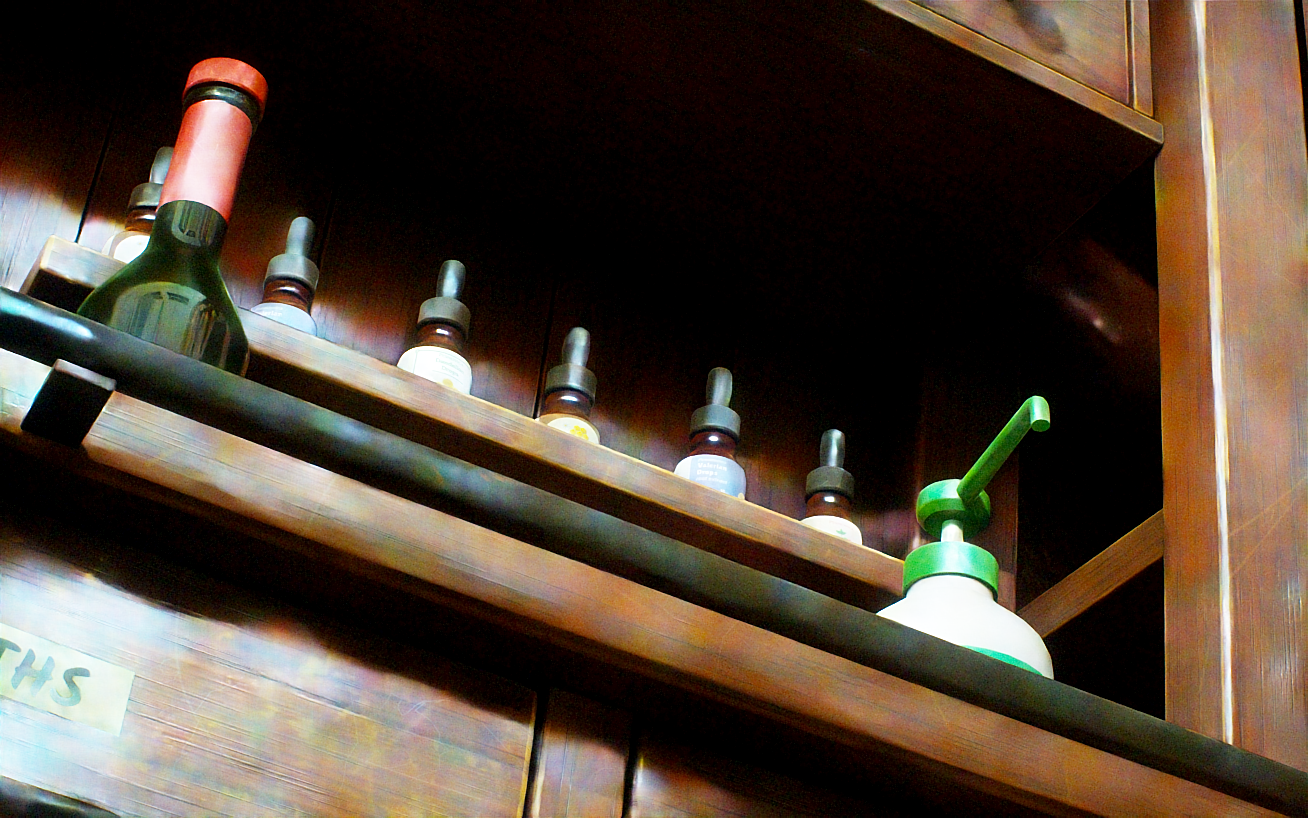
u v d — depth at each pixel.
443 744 0.746
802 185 1.285
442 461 0.714
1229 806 0.854
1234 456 1.095
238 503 0.722
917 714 0.806
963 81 1.209
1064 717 0.786
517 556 0.760
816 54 1.204
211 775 0.704
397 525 0.745
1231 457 1.094
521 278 1.327
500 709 0.762
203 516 0.719
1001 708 0.781
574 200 1.314
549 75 1.236
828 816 0.802
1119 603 1.292
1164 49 1.265
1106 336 1.553
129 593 0.719
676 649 0.773
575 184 1.303
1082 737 0.791
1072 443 1.493
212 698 0.716
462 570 0.748
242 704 0.720
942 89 1.215
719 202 1.303
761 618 0.750
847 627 0.757
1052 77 1.211
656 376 1.341
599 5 1.192
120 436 0.713
